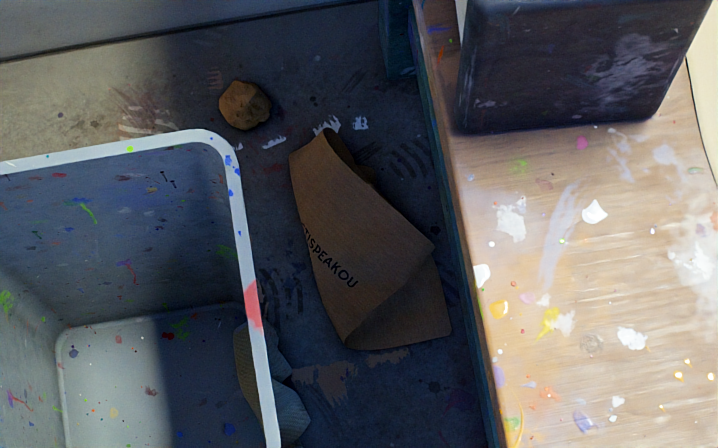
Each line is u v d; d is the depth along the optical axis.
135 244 1.425
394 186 1.715
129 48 1.775
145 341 1.656
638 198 0.787
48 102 1.755
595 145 0.796
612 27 0.665
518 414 0.752
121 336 1.658
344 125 1.739
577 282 0.773
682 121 0.800
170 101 1.752
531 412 0.752
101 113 1.749
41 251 1.397
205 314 1.665
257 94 1.705
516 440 0.748
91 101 1.754
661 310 0.767
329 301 1.661
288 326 1.666
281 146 1.732
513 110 0.763
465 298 1.453
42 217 1.310
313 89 1.754
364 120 1.741
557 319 0.767
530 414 0.752
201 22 1.763
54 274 1.470
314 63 1.764
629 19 0.658
